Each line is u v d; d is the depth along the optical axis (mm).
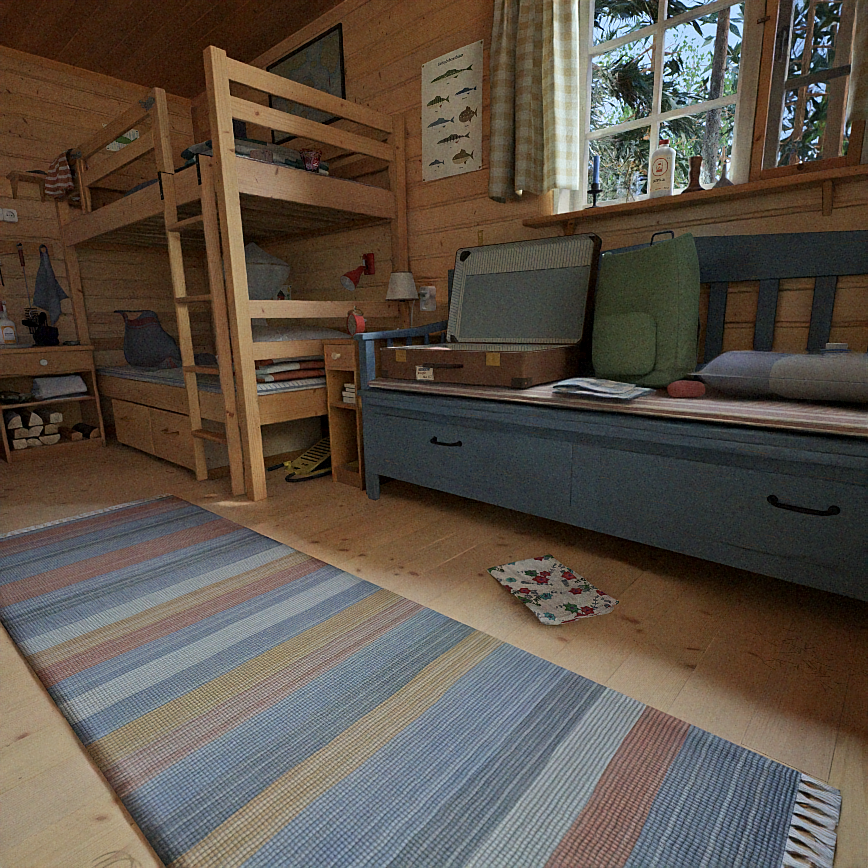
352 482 2310
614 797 788
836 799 782
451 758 863
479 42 2144
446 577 1481
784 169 1562
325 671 1085
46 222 3154
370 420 2050
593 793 796
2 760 885
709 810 769
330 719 954
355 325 2166
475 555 1615
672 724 926
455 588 1420
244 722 951
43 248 3144
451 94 2272
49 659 1143
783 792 790
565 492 1521
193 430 2313
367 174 2697
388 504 2078
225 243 1941
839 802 777
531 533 1770
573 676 1054
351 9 2557
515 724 933
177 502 2135
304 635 1211
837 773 827
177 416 2502
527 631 1218
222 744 902
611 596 1362
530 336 2029
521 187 1949
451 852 716
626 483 1393
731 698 993
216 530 1838
